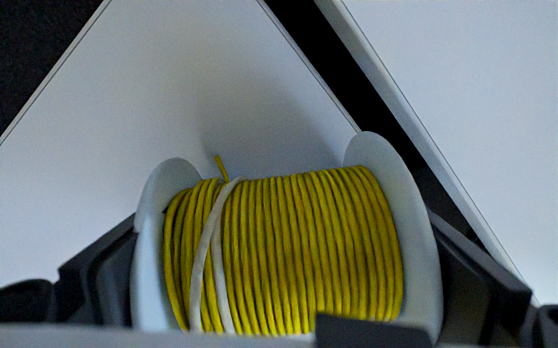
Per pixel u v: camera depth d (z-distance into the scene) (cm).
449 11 9.3
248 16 11.2
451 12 9.3
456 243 6.9
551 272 16.0
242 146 13.8
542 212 13.8
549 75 10.5
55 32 72.0
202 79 12.2
